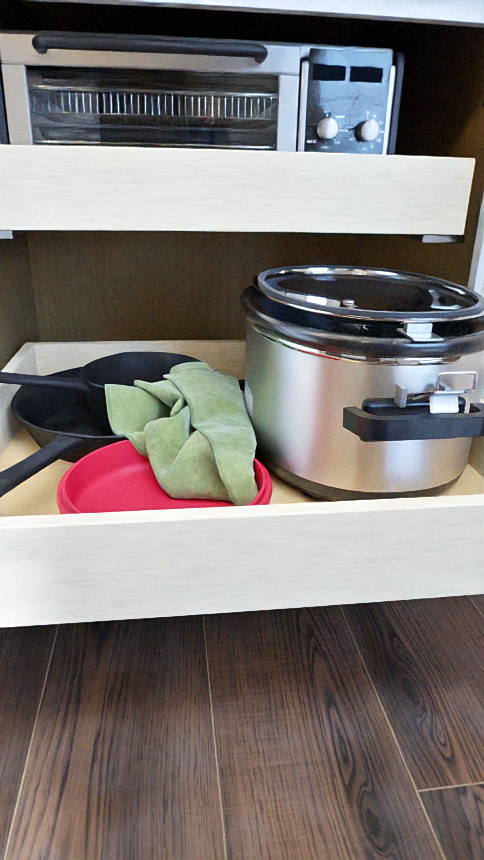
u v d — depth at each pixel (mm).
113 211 662
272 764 550
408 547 472
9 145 622
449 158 684
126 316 1288
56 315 1268
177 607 468
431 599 775
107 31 1006
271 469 643
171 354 825
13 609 449
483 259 732
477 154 773
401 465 551
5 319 1022
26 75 629
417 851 478
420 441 543
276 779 535
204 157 651
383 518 457
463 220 716
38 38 584
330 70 660
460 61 807
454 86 826
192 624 723
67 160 635
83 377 718
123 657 670
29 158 629
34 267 1222
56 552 432
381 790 527
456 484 651
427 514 461
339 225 700
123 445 624
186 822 497
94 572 444
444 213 710
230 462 559
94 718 593
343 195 687
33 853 470
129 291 1267
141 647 685
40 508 586
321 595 481
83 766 543
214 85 806
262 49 613
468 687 639
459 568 488
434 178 691
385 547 469
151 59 634
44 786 523
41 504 593
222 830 491
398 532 465
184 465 579
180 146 694
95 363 785
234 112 966
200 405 648
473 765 551
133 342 897
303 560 464
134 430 664
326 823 498
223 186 666
